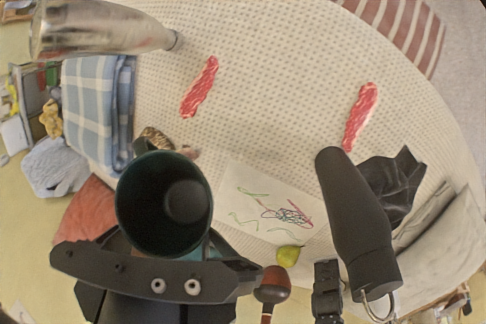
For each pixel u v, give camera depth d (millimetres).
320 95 249
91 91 257
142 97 329
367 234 117
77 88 263
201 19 222
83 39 80
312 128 282
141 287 51
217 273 63
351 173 192
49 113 433
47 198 479
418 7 254
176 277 59
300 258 483
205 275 62
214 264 67
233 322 71
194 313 67
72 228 383
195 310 68
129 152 403
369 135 255
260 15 202
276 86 262
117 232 104
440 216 232
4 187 296
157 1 205
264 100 280
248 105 291
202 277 61
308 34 201
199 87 283
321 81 237
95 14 72
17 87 275
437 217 257
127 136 375
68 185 536
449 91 407
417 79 168
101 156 325
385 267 85
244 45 237
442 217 220
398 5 318
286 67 241
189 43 250
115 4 90
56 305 215
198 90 287
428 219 272
